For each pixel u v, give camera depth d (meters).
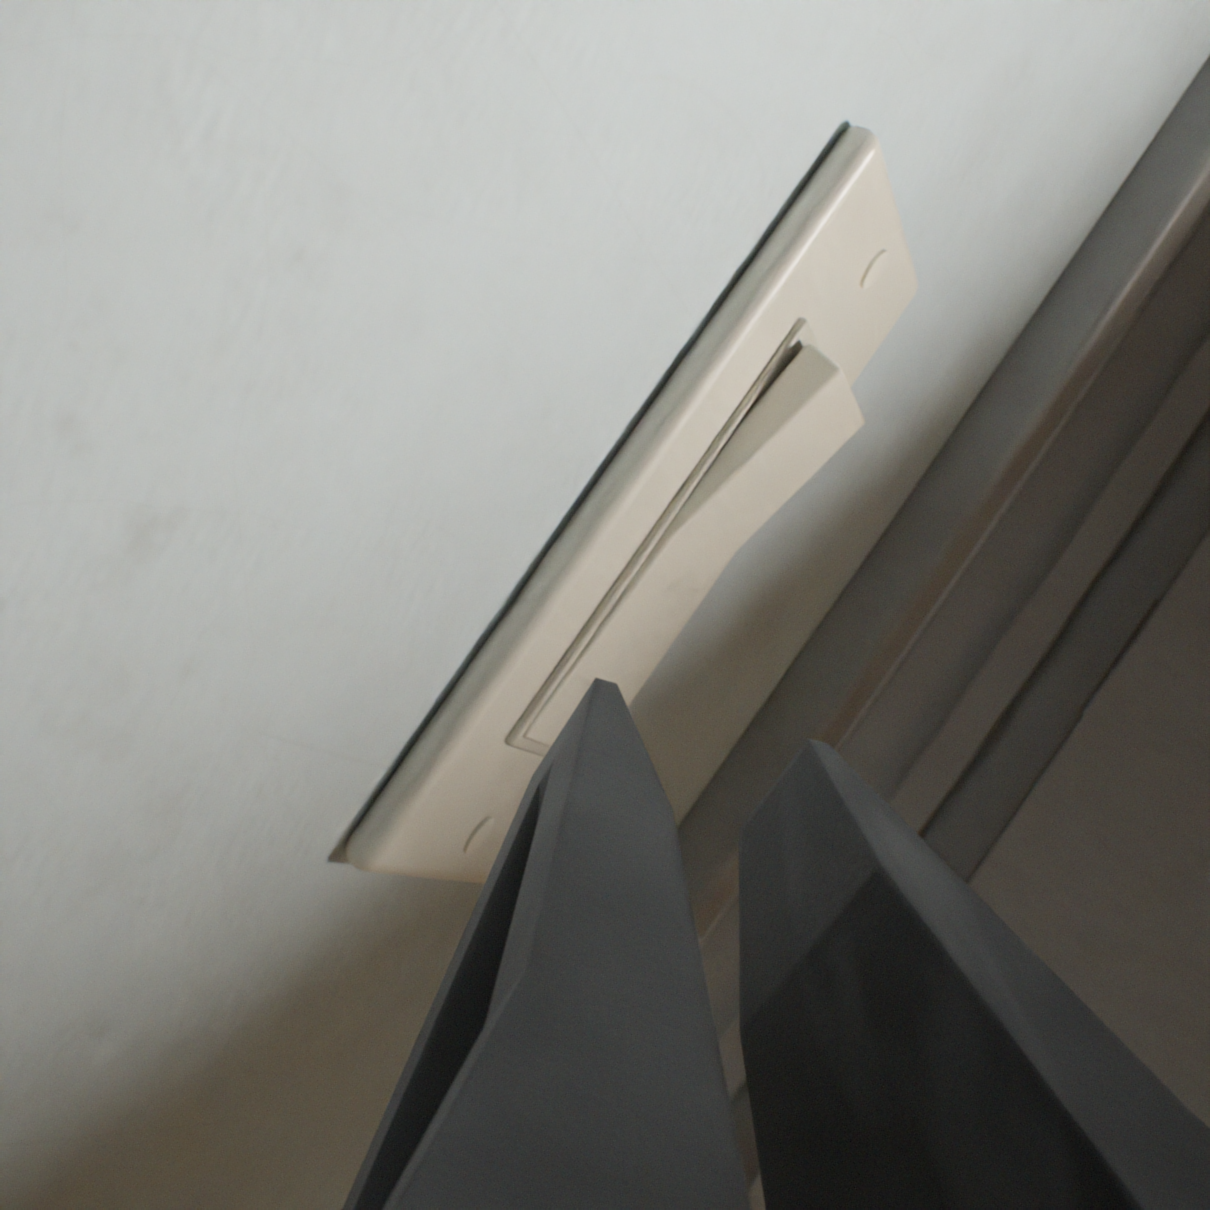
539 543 0.285
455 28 0.184
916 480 0.476
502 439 0.252
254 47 0.159
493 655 0.287
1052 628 1.484
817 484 0.399
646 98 0.227
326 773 0.268
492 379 0.238
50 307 0.157
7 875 0.207
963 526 0.477
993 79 0.337
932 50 0.301
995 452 0.477
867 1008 0.135
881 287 0.331
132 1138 0.287
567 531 0.288
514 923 0.121
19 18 0.134
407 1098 0.129
